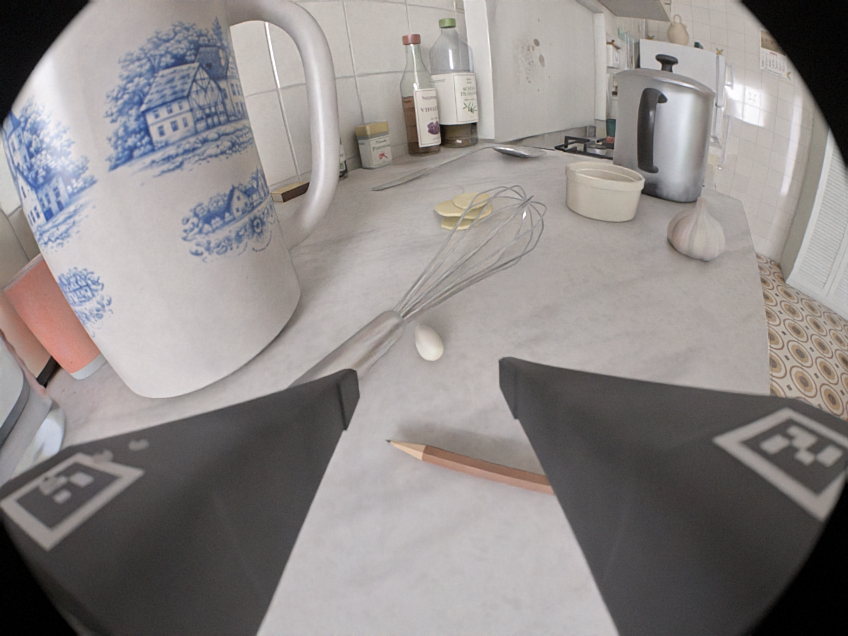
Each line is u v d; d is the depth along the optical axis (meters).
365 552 0.098
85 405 0.162
